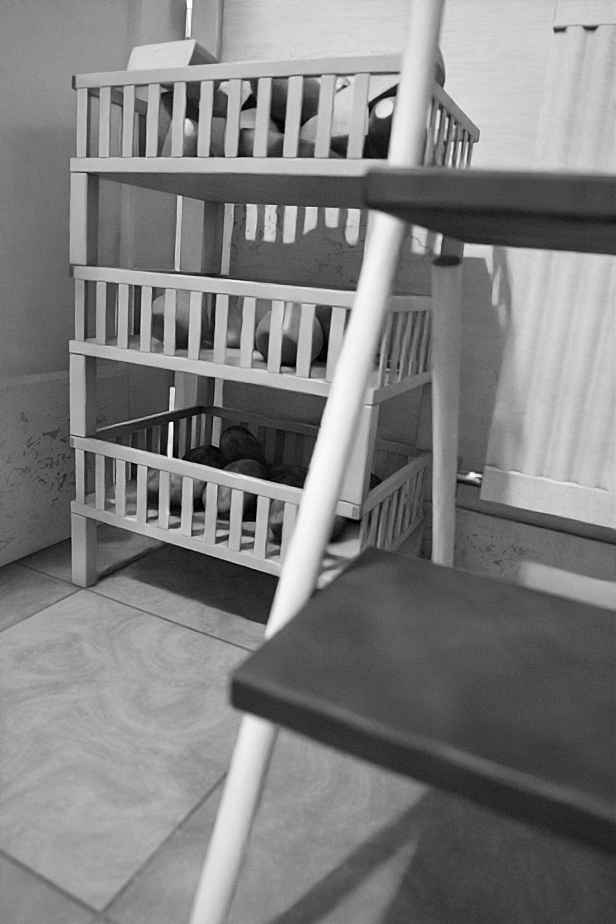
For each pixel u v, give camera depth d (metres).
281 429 0.971
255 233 0.989
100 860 0.457
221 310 0.661
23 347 0.824
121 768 0.545
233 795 0.365
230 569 0.929
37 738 0.569
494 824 0.521
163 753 0.568
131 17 0.871
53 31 0.762
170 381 1.107
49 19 0.753
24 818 0.485
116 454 0.763
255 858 0.472
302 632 0.331
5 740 0.562
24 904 0.417
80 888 0.433
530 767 0.249
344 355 0.394
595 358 0.756
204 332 0.765
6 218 0.761
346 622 0.345
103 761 0.551
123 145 0.671
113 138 0.891
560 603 0.386
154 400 1.080
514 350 0.793
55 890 0.430
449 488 0.550
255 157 0.611
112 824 0.489
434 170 0.306
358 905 0.441
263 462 0.905
